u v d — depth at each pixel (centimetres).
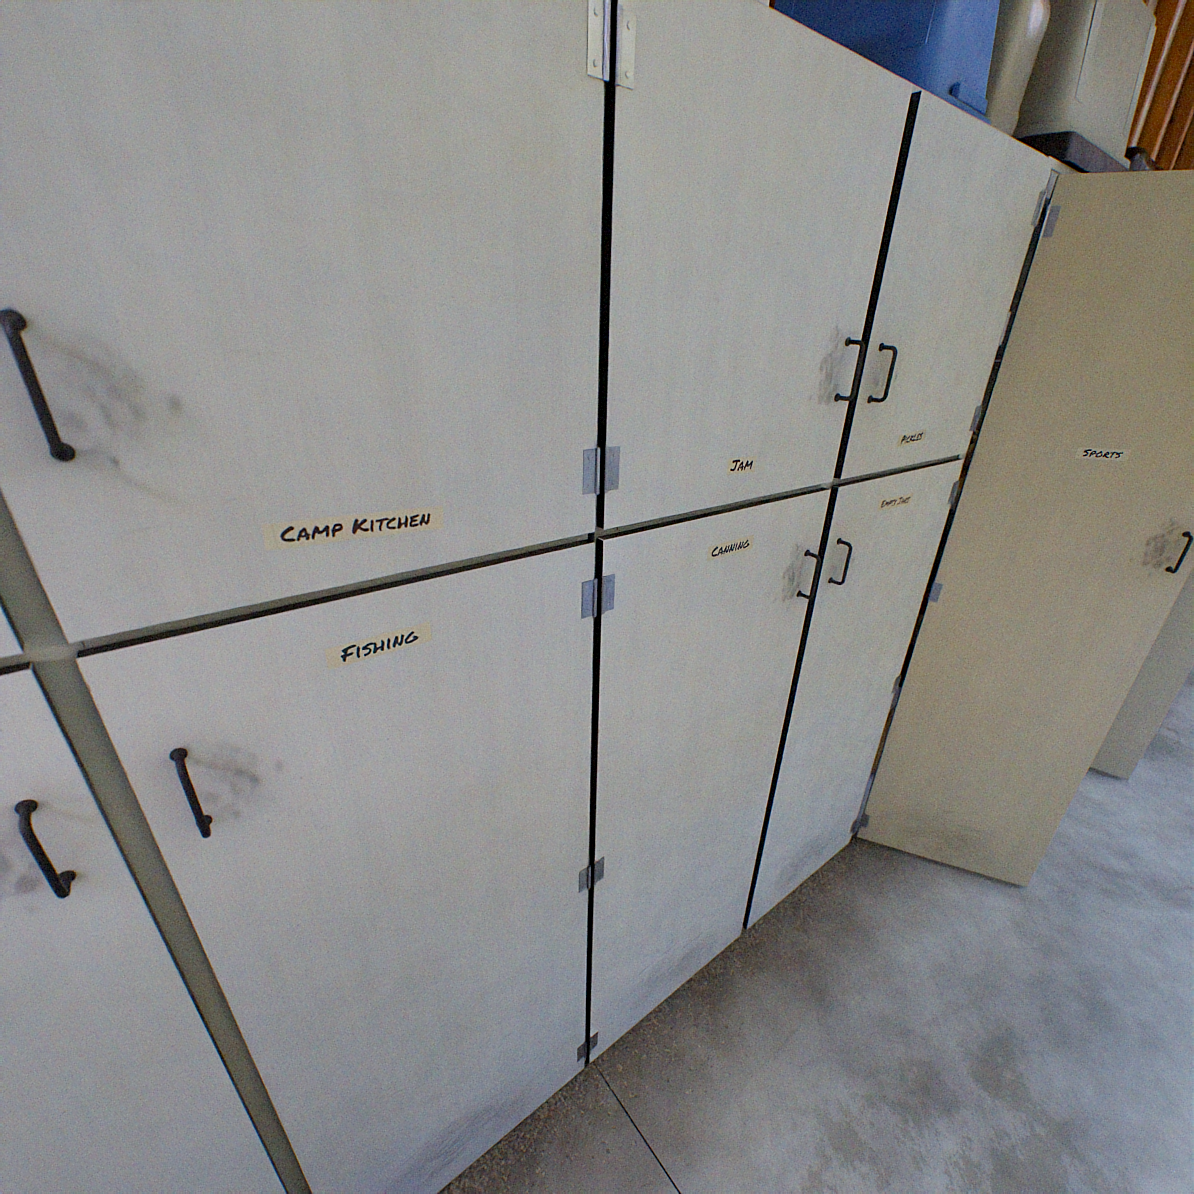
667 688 112.3
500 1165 135.5
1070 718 178.6
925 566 168.6
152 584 55.0
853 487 127.4
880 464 130.9
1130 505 151.7
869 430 122.8
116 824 62.7
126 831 63.6
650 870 134.6
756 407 98.2
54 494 48.5
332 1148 101.4
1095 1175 137.9
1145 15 144.2
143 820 64.2
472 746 87.1
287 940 79.4
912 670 190.5
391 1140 111.2
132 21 41.8
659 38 65.4
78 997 64.9
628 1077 152.3
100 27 41.0
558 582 85.6
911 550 158.4
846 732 178.5
